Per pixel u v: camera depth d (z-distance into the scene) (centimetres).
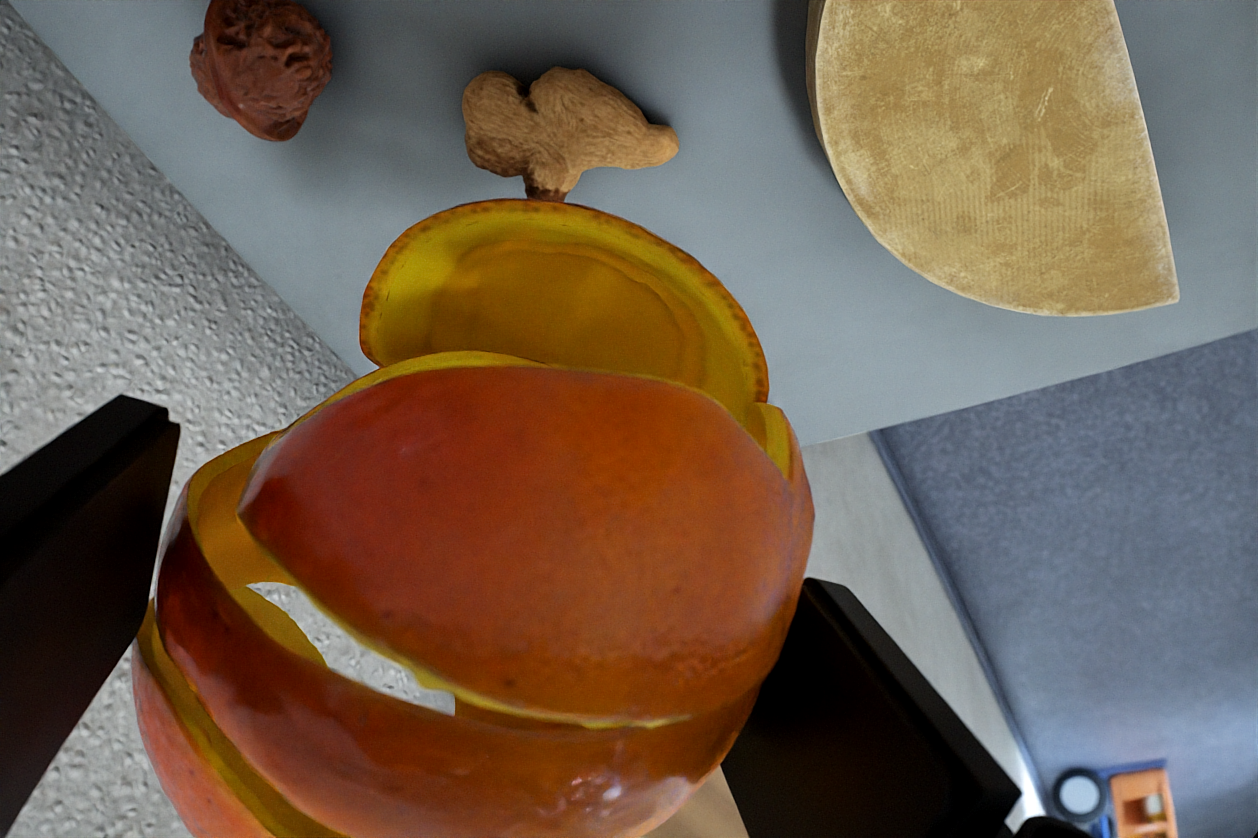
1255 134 16.5
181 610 7.4
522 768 6.2
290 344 32.4
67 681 6.3
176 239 29.0
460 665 5.7
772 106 19.4
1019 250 17.4
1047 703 203.6
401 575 5.9
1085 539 152.7
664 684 6.2
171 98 23.2
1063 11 13.6
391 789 6.1
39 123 25.2
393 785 6.1
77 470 6.0
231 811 6.8
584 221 9.5
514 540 6.0
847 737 7.6
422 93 21.3
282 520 6.6
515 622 5.8
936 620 145.5
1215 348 114.4
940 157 16.4
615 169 21.6
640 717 6.1
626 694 6.0
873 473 131.3
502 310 12.0
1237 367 115.7
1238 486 133.0
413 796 6.1
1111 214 16.1
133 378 25.8
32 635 5.3
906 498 147.3
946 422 139.0
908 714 7.0
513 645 5.7
